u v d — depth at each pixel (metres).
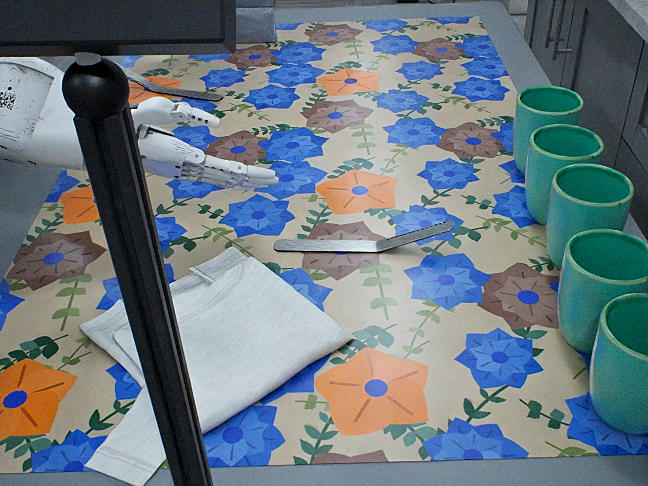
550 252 0.775
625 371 0.558
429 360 0.683
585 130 0.824
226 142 1.037
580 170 0.766
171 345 0.388
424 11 1.441
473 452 0.598
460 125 1.053
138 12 0.274
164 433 0.432
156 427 0.627
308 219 0.876
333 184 0.937
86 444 0.619
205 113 0.693
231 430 0.625
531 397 0.643
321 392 0.656
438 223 0.809
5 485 0.590
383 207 0.891
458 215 0.871
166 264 0.815
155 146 0.723
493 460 0.592
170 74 1.236
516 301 0.745
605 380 0.580
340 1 3.938
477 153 0.987
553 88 0.917
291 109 1.114
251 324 0.718
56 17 0.276
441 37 1.326
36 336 0.729
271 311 0.727
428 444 0.606
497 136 1.023
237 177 0.761
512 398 0.643
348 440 0.613
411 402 0.643
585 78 1.561
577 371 0.665
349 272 0.792
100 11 0.275
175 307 0.753
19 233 0.876
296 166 0.977
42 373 0.687
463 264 0.796
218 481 0.586
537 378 0.660
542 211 0.830
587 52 1.544
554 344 0.694
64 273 0.809
